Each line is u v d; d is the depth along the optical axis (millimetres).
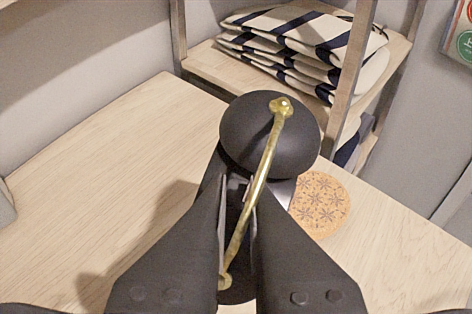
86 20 474
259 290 87
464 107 842
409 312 354
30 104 463
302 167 164
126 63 596
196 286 80
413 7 785
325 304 73
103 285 370
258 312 84
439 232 435
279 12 621
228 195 171
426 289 374
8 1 224
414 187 1142
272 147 122
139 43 595
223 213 119
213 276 90
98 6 477
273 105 164
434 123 949
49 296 349
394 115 1042
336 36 533
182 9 599
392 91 948
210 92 869
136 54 604
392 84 934
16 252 383
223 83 630
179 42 643
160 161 512
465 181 953
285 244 95
